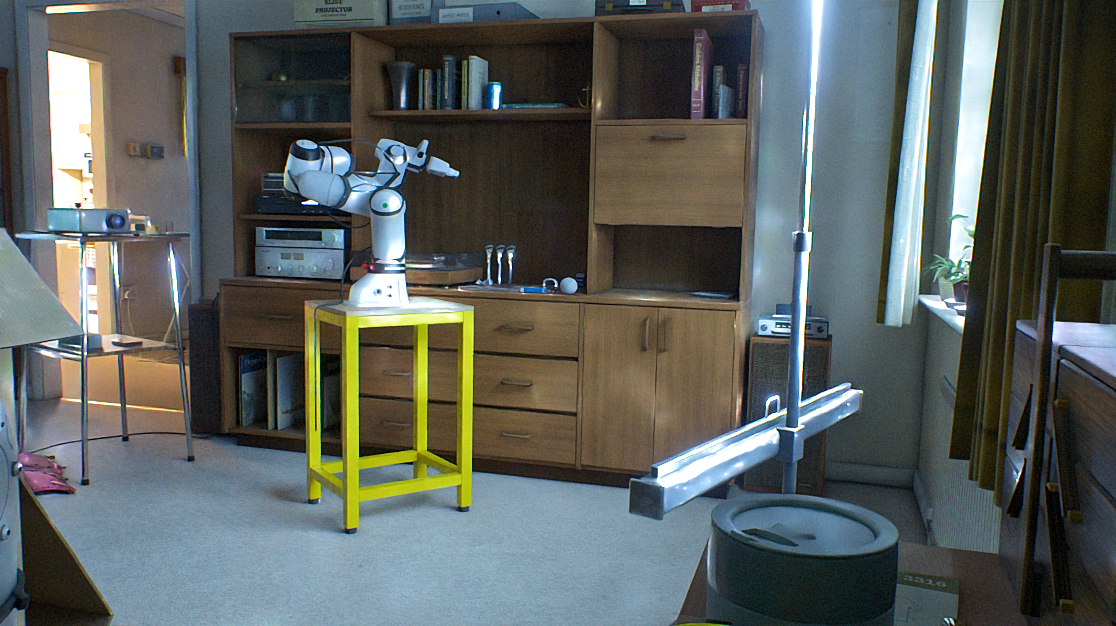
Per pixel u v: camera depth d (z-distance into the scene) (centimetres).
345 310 279.8
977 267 114.8
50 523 153.8
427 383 354.6
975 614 61.4
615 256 373.3
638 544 282.4
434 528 292.7
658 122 327.6
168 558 262.3
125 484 332.0
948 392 230.9
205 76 424.4
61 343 352.2
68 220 332.8
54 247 473.5
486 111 357.8
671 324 323.8
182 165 696.1
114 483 332.9
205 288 436.6
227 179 426.7
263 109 398.1
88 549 267.9
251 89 389.2
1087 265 53.8
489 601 238.0
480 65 367.9
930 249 339.9
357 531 288.3
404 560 264.9
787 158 351.6
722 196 323.6
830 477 357.9
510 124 380.7
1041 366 55.0
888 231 280.8
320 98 405.5
